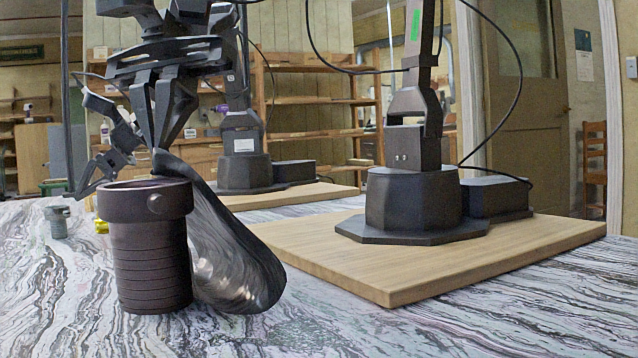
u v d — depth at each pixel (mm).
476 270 504
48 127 4374
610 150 2487
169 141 515
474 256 543
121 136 820
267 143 4142
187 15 537
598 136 4358
